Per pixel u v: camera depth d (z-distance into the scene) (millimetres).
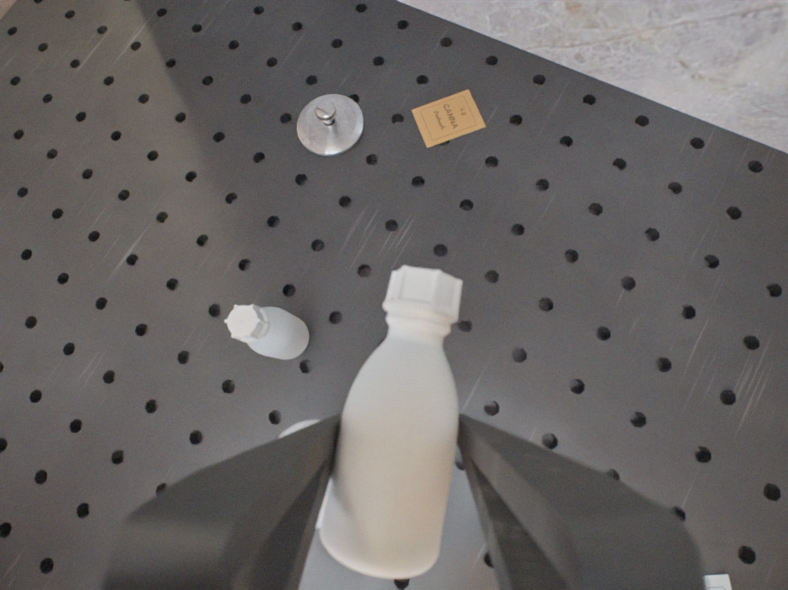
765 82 311
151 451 345
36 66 448
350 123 388
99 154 416
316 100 399
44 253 396
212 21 440
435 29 411
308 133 390
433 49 406
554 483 80
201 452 341
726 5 281
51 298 385
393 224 382
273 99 411
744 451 305
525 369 332
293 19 430
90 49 447
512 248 355
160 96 424
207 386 353
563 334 335
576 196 360
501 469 94
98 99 431
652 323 331
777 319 323
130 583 62
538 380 329
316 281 365
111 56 442
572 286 343
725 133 360
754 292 329
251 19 435
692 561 61
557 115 378
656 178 357
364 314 354
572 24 349
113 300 379
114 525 335
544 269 348
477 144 379
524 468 88
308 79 416
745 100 330
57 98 436
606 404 320
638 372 323
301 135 392
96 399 359
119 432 351
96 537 334
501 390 330
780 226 338
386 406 118
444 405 122
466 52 402
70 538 336
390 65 407
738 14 282
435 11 411
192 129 412
